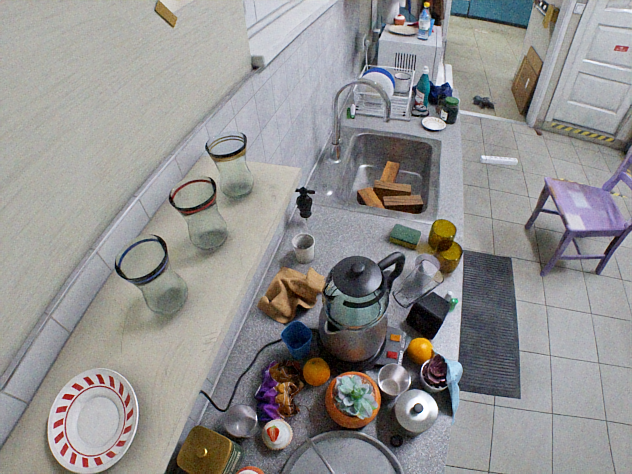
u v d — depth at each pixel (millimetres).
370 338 720
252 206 500
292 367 825
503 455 1357
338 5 1229
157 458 283
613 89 2553
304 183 1263
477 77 3912
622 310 1764
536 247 2143
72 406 305
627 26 2164
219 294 404
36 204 311
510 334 1757
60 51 292
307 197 1076
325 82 1272
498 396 1549
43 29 266
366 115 1594
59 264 355
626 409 1391
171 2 428
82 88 335
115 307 397
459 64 4188
